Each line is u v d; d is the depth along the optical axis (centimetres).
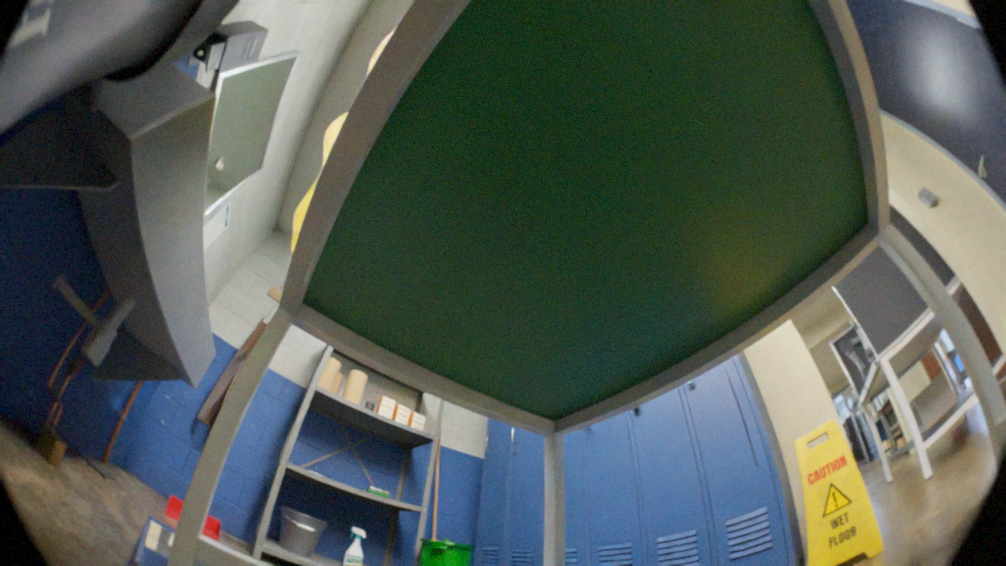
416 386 86.8
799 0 21.6
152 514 46.7
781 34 26.8
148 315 54.5
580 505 127.6
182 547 21.7
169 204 40.1
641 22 31.7
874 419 213.3
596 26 33.1
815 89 30.4
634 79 37.3
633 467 120.0
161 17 11.0
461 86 40.2
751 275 58.3
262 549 83.7
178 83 31.8
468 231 56.6
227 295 183.7
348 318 76.3
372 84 35.7
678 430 113.6
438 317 72.8
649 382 85.9
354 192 52.3
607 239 55.6
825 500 50.2
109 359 57.7
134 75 16.7
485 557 144.9
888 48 47.5
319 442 176.1
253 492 124.4
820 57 26.4
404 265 62.9
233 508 108.6
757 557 52.7
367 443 199.1
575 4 31.4
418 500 193.8
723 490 81.2
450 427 253.6
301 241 54.0
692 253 56.0
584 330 72.7
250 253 212.6
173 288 53.7
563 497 88.6
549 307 68.1
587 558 104.0
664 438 116.8
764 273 57.5
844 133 33.1
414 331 77.2
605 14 31.8
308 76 138.4
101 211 30.4
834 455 59.0
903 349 81.4
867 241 42.6
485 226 55.7
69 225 29.4
